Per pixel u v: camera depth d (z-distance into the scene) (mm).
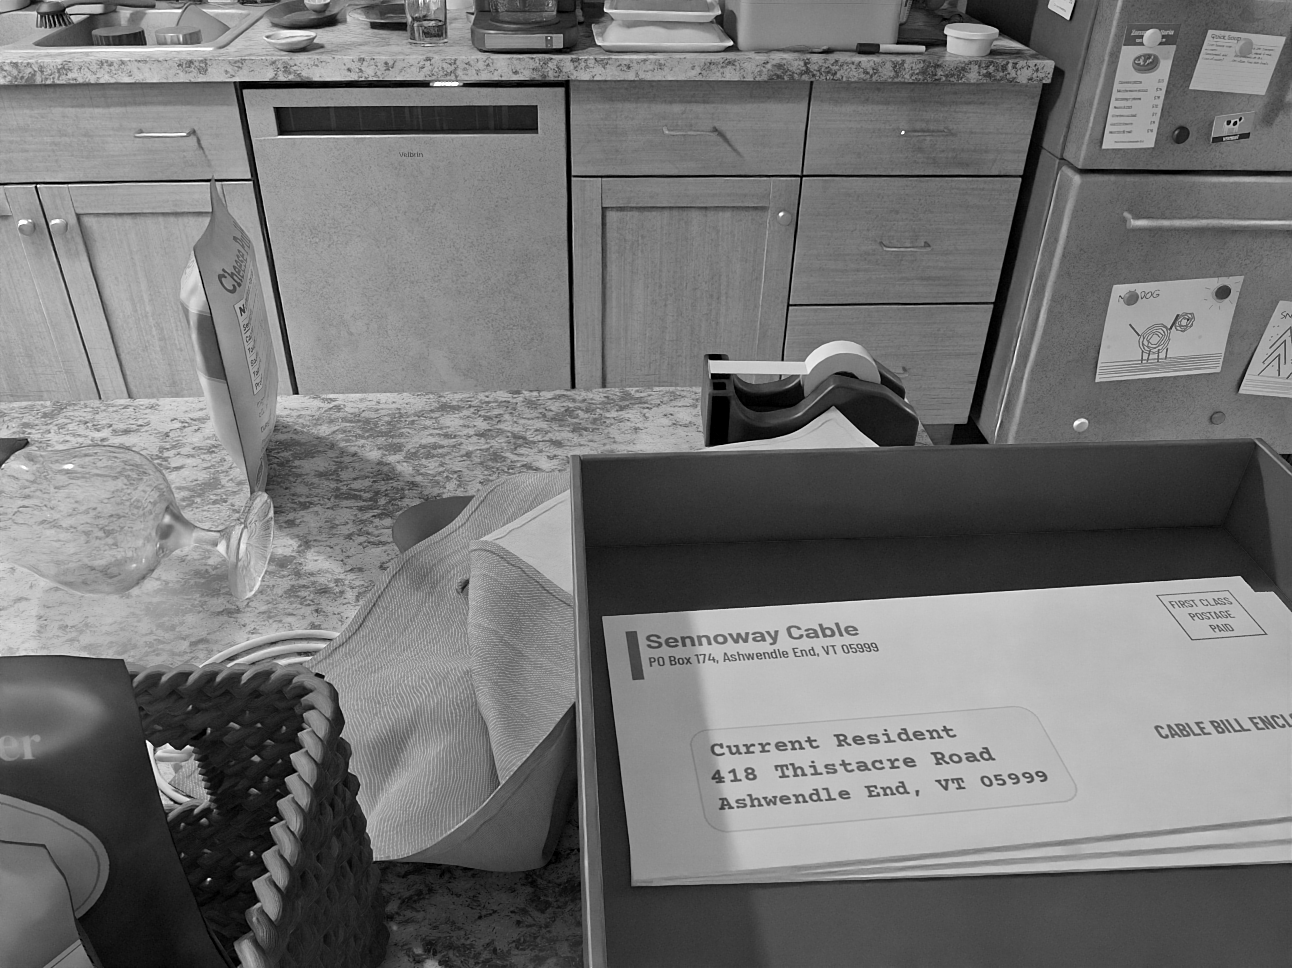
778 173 2032
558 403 807
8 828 305
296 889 297
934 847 281
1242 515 403
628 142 1974
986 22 2298
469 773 481
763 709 322
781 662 340
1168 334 2130
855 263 2153
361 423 776
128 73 1808
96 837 312
